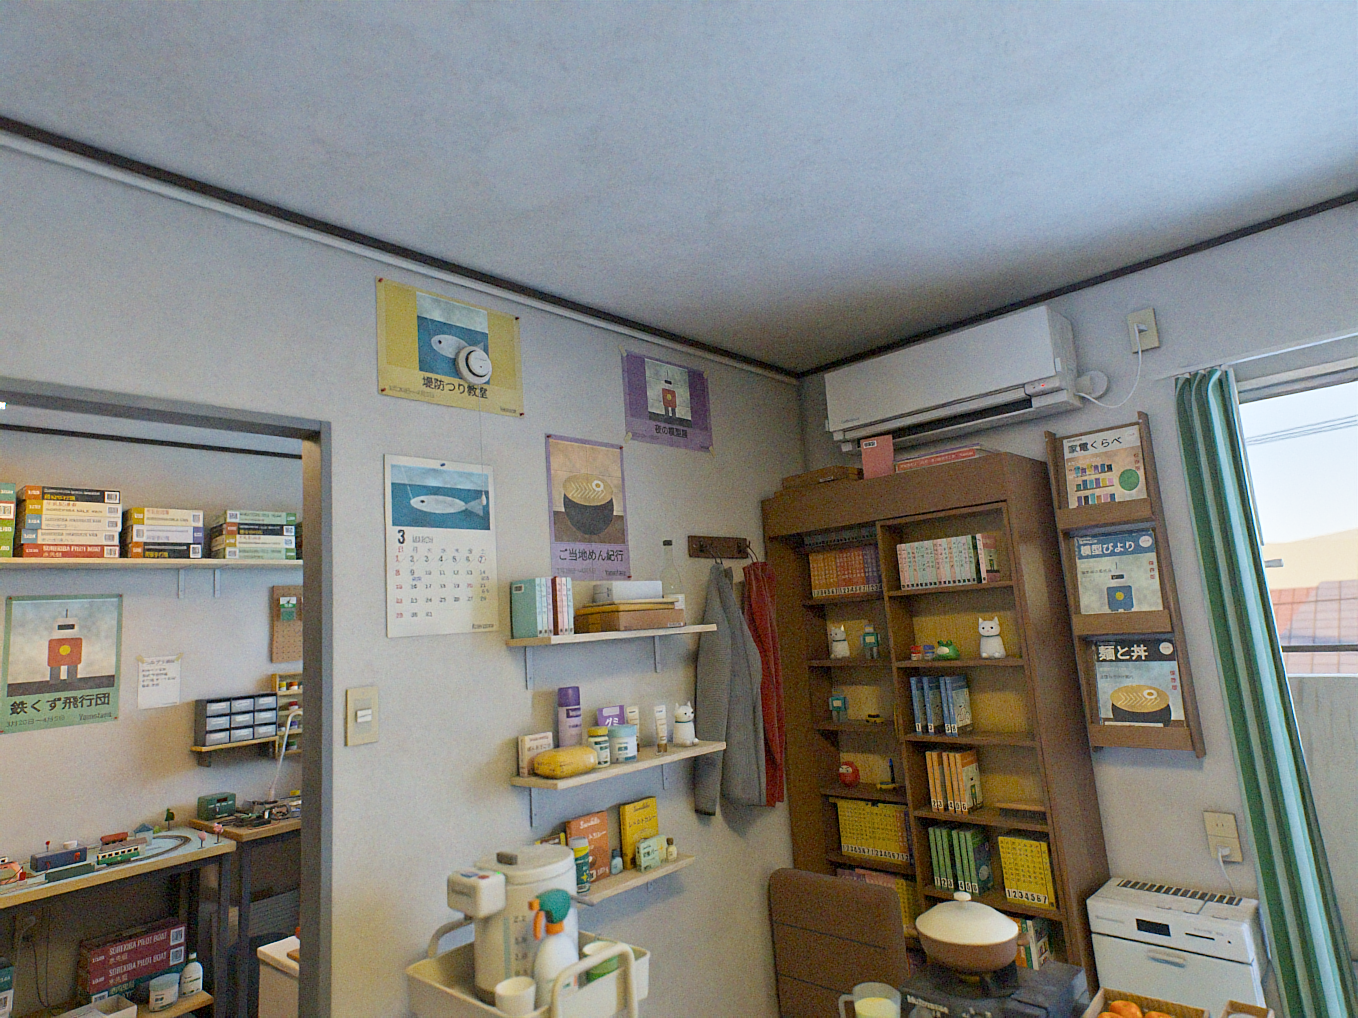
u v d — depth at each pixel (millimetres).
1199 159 1919
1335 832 3190
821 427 3217
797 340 2914
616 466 2469
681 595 2427
